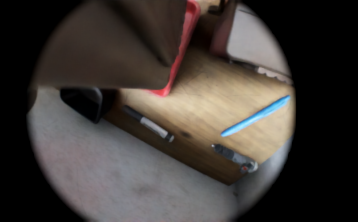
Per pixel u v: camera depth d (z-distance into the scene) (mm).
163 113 254
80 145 240
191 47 184
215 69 188
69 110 298
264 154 224
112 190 199
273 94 174
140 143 310
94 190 186
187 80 209
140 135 304
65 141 231
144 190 221
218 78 193
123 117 294
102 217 158
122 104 277
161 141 291
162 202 214
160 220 187
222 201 257
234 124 218
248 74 176
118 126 313
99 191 189
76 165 206
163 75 59
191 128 250
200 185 275
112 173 223
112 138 288
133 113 261
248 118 199
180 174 281
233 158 227
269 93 176
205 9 155
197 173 301
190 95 220
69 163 202
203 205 235
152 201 209
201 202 240
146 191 221
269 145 213
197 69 196
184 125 252
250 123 197
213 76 194
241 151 238
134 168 250
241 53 62
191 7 146
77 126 272
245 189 268
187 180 274
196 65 194
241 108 202
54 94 318
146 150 299
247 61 63
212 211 229
